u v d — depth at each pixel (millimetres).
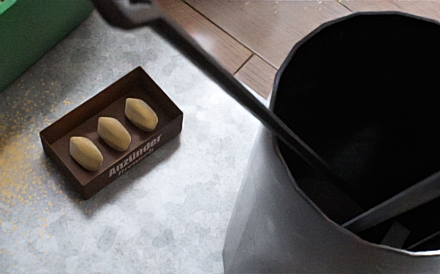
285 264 526
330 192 758
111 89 763
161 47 828
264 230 525
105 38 826
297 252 493
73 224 724
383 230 653
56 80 795
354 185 744
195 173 763
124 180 751
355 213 750
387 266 447
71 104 784
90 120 776
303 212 446
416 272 457
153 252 720
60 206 731
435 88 559
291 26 865
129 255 716
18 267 699
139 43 828
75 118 754
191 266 717
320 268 490
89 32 827
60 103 783
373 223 404
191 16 856
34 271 699
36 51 782
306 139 675
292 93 561
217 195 754
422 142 614
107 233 723
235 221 622
